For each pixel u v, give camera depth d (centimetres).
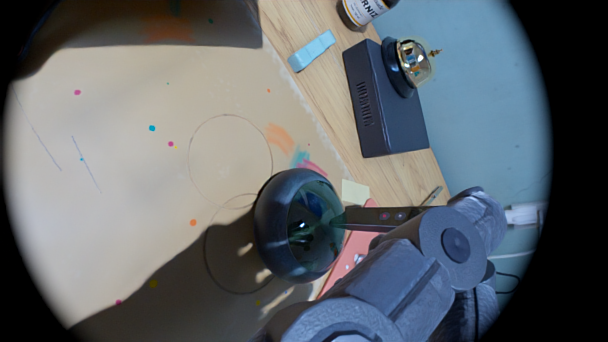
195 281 13.7
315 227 15.0
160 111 14.2
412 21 34.9
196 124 15.5
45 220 9.7
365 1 27.4
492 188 43.4
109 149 12.1
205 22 17.3
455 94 37.8
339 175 24.2
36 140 10.0
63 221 10.2
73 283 9.9
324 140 23.7
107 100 12.4
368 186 27.4
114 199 11.9
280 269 14.9
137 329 11.2
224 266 15.0
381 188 29.3
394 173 32.3
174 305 12.7
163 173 13.7
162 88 14.5
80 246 10.5
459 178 46.6
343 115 26.7
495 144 38.4
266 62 20.5
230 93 17.6
